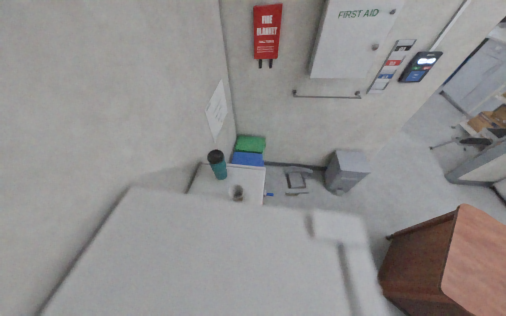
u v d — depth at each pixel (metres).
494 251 0.823
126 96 0.436
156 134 0.565
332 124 1.533
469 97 2.468
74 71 0.319
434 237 1.050
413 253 1.118
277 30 1.017
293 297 0.268
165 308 0.272
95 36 0.349
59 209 0.316
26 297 0.283
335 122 1.510
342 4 0.805
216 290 0.282
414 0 0.845
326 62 1.015
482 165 1.589
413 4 0.857
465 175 1.731
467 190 1.790
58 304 0.288
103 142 0.388
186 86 0.725
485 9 0.826
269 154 2.055
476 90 2.390
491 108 2.207
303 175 2.088
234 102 1.540
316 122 1.548
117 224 0.374
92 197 0.375
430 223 1.134
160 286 0.292
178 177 0.733
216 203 0.388
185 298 0.279
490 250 0.827
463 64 2.803
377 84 1.187
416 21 0.903
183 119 0.727
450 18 0.872
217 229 0.349
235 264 0.305
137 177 0.500
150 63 0.507
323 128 1.588
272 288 0.278
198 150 0.912
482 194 1.749
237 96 1.483
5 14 0.233
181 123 0.714
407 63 1.060
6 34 0.236
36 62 0.267
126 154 0.453
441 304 0.834
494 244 0.842
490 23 0.860
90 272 0.316
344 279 0.290
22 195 0.266
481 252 0.825
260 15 0.976
